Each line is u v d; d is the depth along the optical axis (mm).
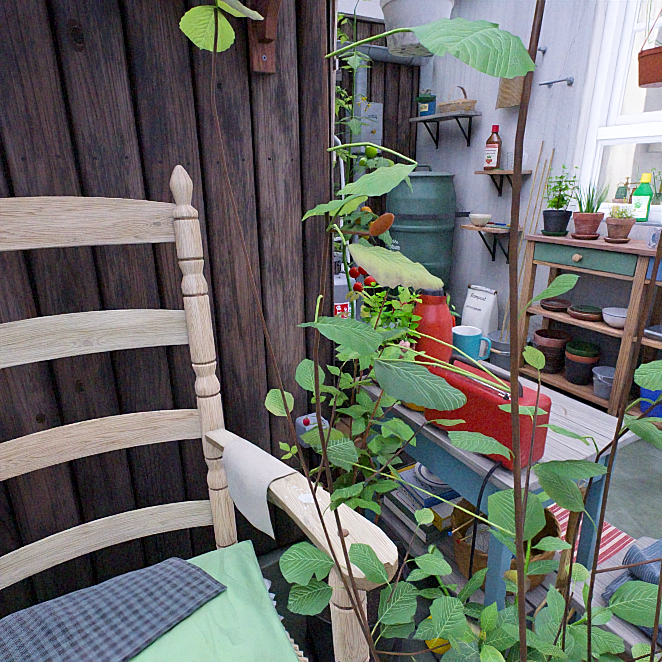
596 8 2103
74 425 802
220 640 628
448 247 2877
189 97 900
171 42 857
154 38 842
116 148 859
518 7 2417
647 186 2057
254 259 1053
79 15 782
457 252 3070
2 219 715
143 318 812
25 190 811
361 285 1568
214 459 864
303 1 958
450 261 2930
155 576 752
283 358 1158
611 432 987
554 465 266
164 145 897
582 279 2354
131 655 607
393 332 314
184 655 608
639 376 229
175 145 905
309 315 1171
